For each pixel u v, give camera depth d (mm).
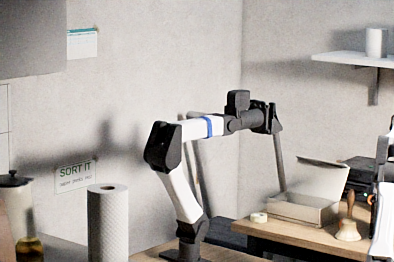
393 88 3180
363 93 3260
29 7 2194
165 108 3215
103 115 2943
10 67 2170
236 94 2522
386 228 2129
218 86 3474
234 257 2556
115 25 2930
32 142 2690
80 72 2824
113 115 2985
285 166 3525
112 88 2962
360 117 3283
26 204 2334
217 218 3419
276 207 2837
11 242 2084
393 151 2213
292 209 2796
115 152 3019
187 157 3368
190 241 2466
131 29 3000
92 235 2268
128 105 3042
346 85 3300
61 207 2834
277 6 3435
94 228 2259
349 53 3152
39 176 2734
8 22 2143
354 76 3273
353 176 3037
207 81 3408
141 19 3036
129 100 3043
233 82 3557
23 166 2672
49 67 2282
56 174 2794
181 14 3217
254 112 2595
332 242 2602
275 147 3038
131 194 3121
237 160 3660
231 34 3500
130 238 3149
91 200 2251
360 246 2566
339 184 2839
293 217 2797
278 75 3481
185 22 3243
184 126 2369
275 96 3505
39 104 2693
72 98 2810
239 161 3662
